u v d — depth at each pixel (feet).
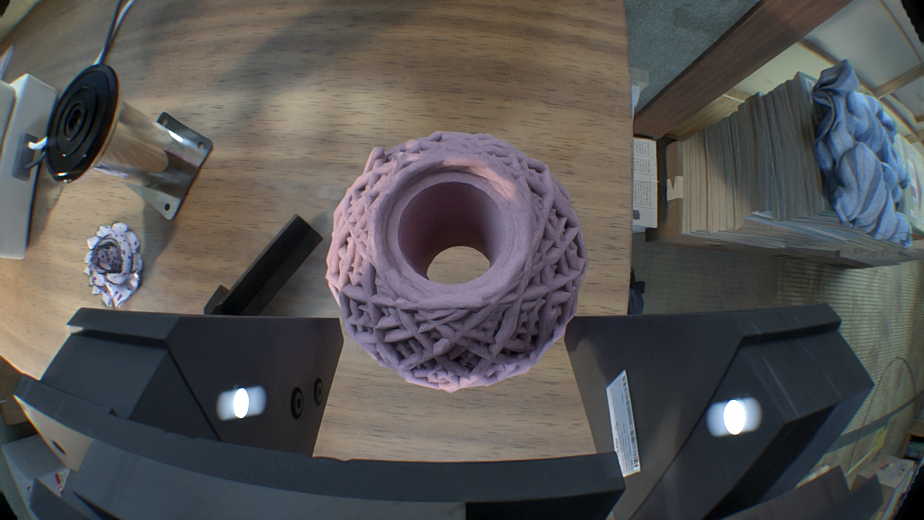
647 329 0.257
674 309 3.242
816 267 3.307
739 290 3.267
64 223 0.843
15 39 0.886
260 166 0.866
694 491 0.177
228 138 0.869
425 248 0.469
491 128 0.882
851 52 1.287
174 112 0.871
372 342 0.380
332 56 0.887
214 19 0.890
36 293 0.825
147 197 0.850
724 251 3.174
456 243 0.563
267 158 0.868
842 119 1.236
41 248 0.835
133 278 0.825
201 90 0.876
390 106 0.881
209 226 0.855
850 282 3.313
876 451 3.168
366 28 0.893
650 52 1.870
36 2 0.905
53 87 0.870
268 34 0.888
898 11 0.556
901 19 0.591
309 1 0.896
